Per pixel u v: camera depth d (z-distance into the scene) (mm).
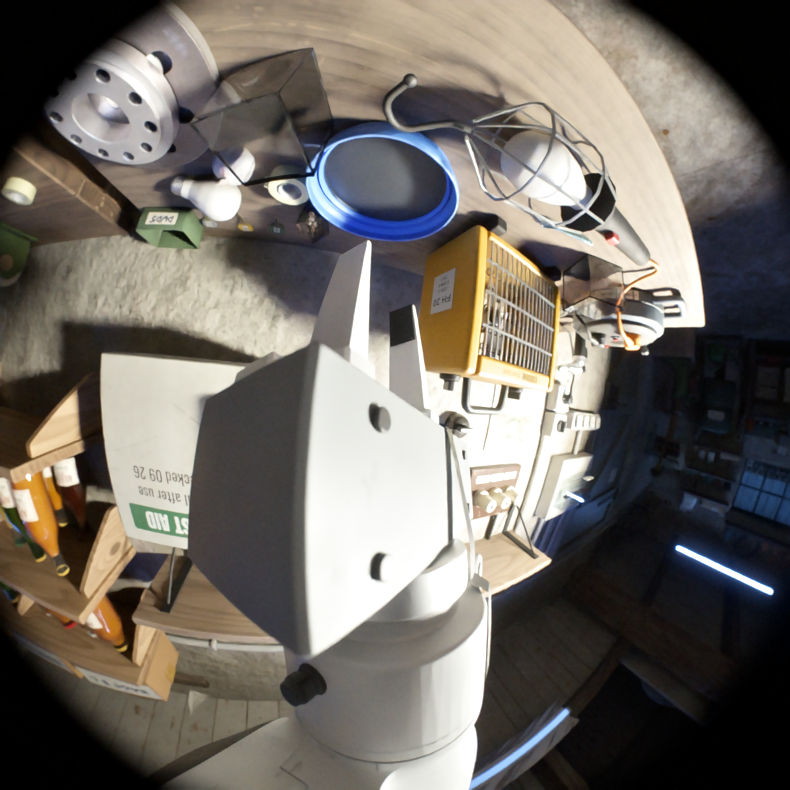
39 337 162
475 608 63
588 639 808
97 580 165
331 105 107
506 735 364
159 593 239
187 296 320
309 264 396
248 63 52
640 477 1601
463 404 339
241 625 263
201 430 55
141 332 291
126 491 210
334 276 108
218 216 196
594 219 132
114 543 246
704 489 1269
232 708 372
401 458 56
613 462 1131
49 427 134
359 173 193
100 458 269
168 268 293
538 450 698
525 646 895
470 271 247
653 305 251
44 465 114
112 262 233
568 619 1030
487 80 72
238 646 407
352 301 86
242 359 379
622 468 1212
